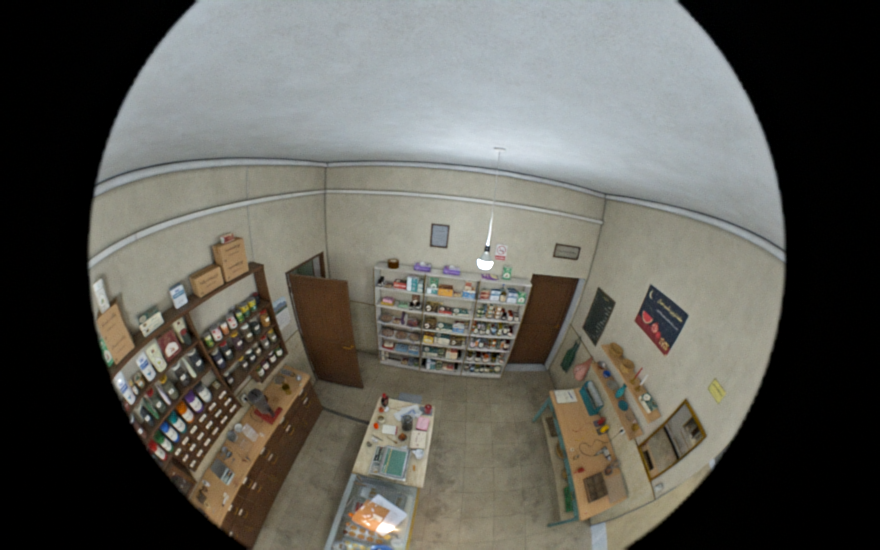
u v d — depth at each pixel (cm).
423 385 332.1
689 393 60.2
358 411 261.6
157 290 56.9
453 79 43.0
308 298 249.1
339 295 248.2
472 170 265.9
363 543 47.1
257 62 21.1
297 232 249.9
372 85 47.0
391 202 296.4
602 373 193.9
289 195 217.6
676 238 122.2
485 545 67.3
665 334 120.3
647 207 167.9
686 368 77.3
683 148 29.0
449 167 267.6
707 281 76.4
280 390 182.4
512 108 56.9
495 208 284.1
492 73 37.1
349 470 163.8
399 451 140.3
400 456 135.3
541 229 285.1
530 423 252.8
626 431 105.1
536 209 273.8
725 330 43.1
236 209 143.7
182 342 73.5
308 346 275.9
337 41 23.7
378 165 277.3
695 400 48.6
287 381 199.0
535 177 258.0
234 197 138.3
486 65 33.9
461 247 306.1
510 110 59.0
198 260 103.5
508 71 34.7
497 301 304.5
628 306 191.5
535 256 298.1
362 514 72.8
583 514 53.6
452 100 57.9
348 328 262.8
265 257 194.3
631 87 21.6
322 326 263.4
